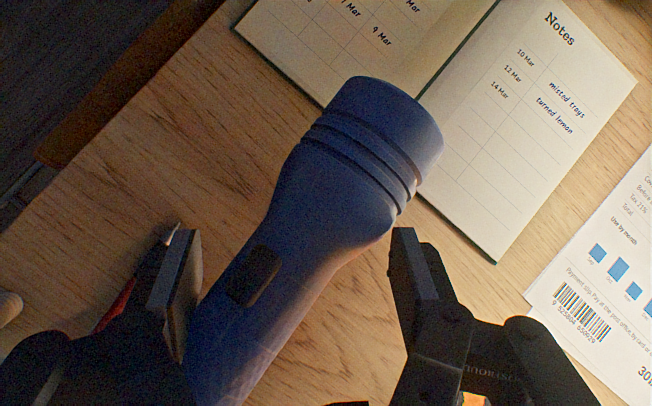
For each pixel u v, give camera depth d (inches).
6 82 40.80
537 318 17.77
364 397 16.74
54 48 41.37
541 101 17.15
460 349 4.67
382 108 6.30
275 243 6.03
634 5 18.09
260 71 15.70
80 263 14.92
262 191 15.85
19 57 40.91
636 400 18.64
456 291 17.21
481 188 16.85
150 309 5.00
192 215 15.48
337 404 4.16
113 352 4.41
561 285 17.87
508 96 16.91
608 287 18.23
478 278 17.35
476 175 16.80
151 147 15.18
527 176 17.15
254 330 5.73
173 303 5.07
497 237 17.03
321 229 6.01
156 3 42.72
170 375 4.01
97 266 15.02
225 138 15.57
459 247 17.17
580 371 18.24
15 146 41.10
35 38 41.08
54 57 41.39
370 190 6.06
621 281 18.33
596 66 17.49
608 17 17.91
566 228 17.91
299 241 6.02
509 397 5.01
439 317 5.02
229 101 15.56
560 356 4.66
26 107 41.14
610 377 18.39
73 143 18.85
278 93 15.83
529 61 17.01
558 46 17.19
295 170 6.23
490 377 4.96
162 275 5.41
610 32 17.95
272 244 6.03
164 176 15.28
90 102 18.65
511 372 4.87
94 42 41.92
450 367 4.26
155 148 15.20
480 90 16.71
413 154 6.35
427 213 16.91
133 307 5.17
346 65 15.84
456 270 17.18
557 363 4.58
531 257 17.70
